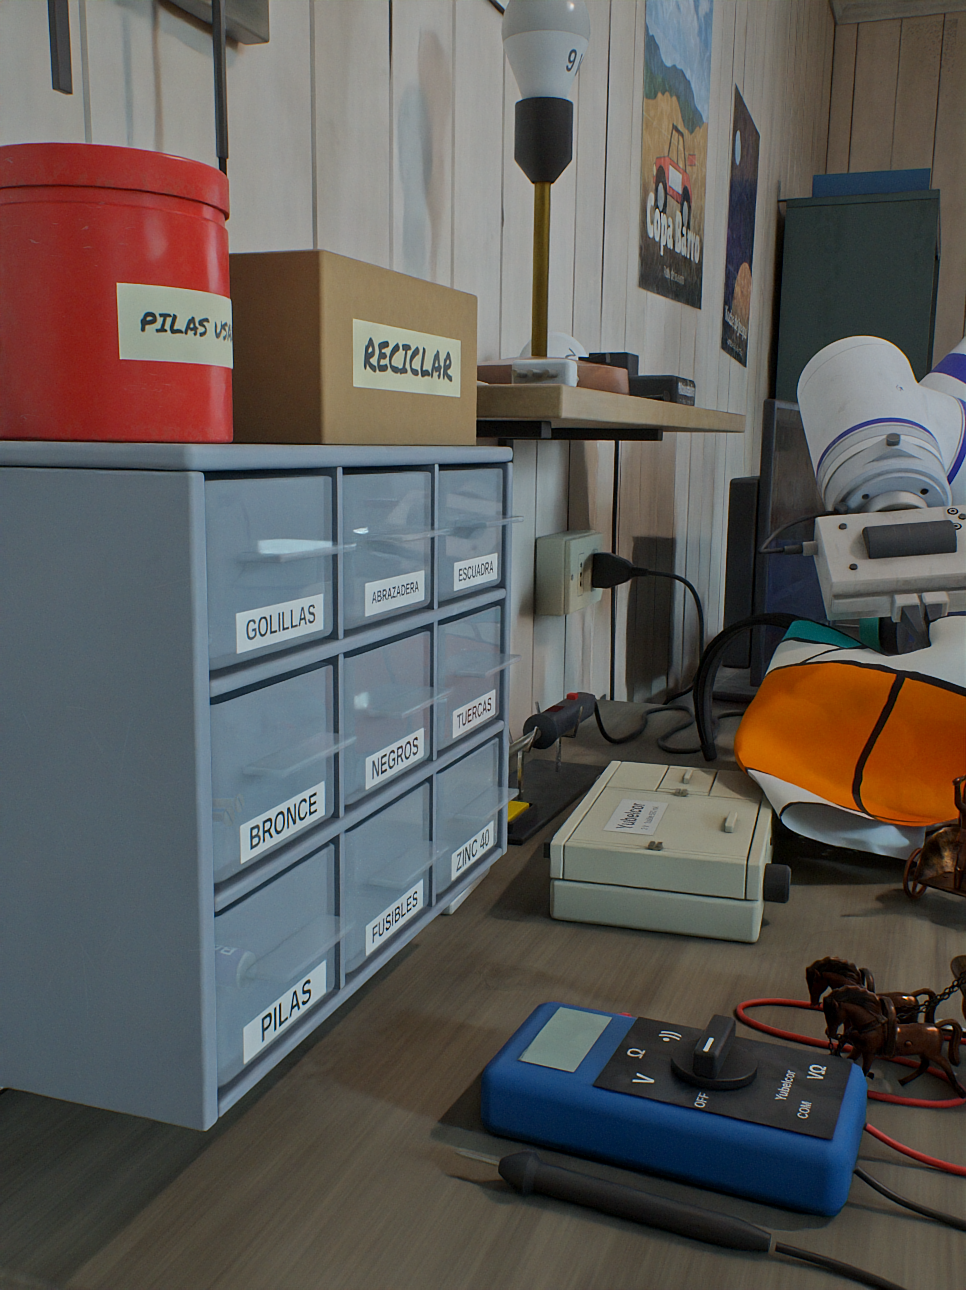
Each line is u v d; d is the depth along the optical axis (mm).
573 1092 484
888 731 855
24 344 411
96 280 404
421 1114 519
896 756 866
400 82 848
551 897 728
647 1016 610
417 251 893
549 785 996
